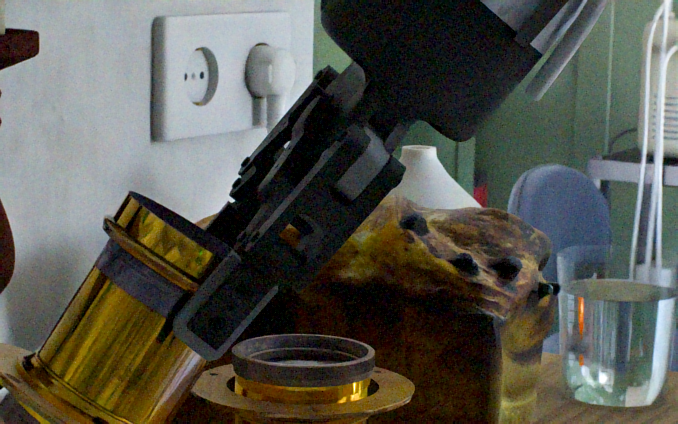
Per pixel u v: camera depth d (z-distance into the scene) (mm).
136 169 1173
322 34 3542
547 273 2767
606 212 2952
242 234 660
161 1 1178
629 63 4061
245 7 1261
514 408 920
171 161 1205
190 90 1210
